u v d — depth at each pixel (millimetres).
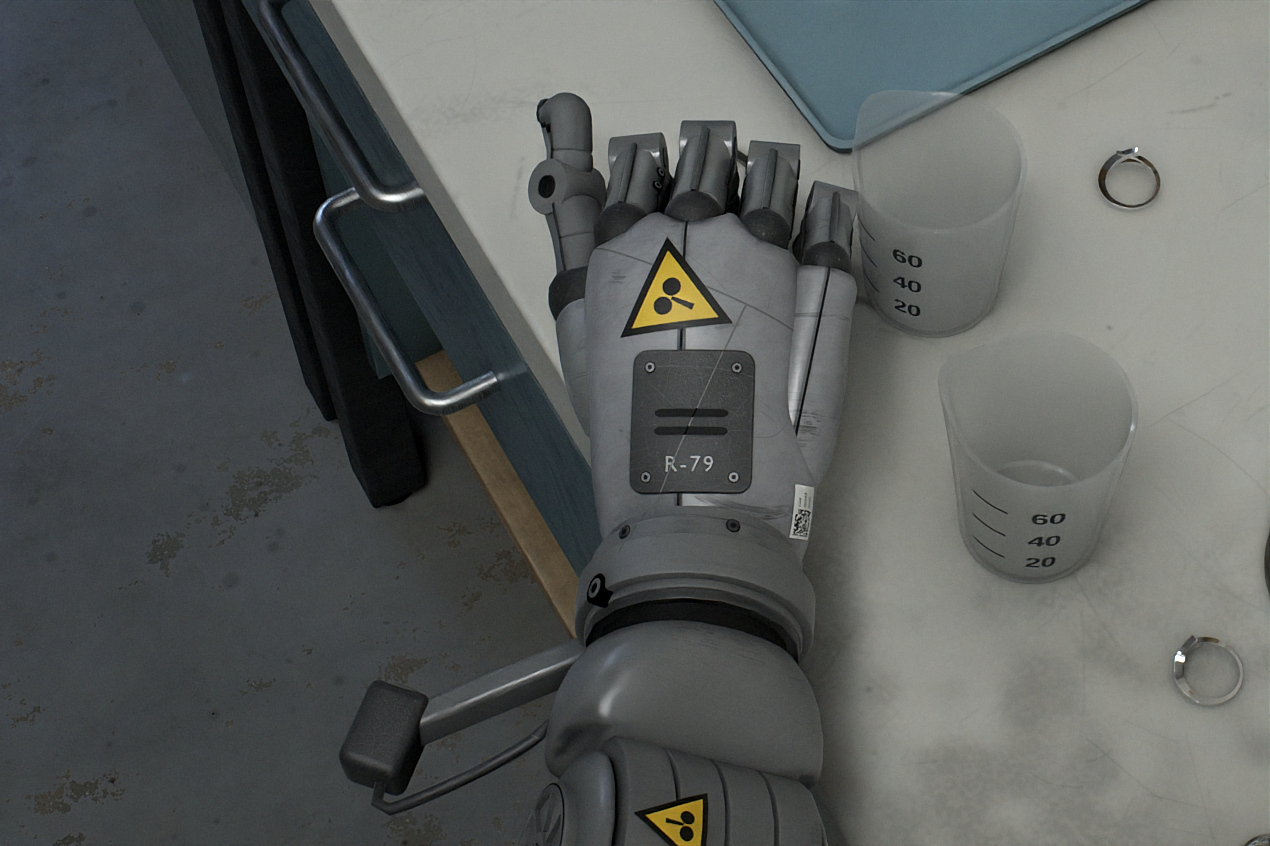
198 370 1862
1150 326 841
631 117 882
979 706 760
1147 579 787
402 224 1173
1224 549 794
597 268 741
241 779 1680
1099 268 853
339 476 1816
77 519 1786
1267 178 878
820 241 753
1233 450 815
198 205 1947
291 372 1864
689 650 672
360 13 904
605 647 675
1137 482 806
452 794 1681
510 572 1778
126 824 1658
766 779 667
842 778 744
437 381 1632
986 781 746
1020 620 777
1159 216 867
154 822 1660
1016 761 750
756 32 900
